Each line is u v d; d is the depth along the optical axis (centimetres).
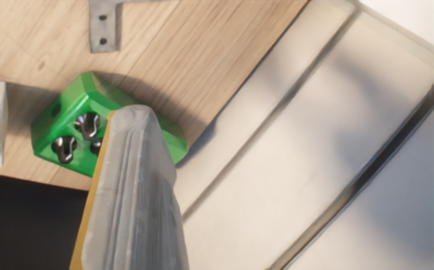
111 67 26.6
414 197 20.5
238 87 34.2
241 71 33.3
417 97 23.2
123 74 27.4
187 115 32.8
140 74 28.2
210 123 36.5
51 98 25.4
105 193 6.0
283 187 27.3
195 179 34.3
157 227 5.8
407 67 24.6
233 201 29.9
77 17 23.6
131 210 5.7
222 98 33.9
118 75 27.3
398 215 20.6
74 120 23.3
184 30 28.1
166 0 25.6
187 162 36.2
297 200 25.9
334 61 29.4
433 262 18.1
